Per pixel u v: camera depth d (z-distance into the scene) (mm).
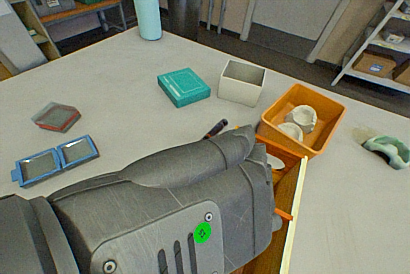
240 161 77
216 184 69
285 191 214
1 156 305
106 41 573
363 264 259
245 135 87
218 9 2536
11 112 363
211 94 461
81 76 454
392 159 365
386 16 1564
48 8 1486
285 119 417
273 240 181
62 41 2008
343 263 257
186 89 422
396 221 303
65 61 486
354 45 2089
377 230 290
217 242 64
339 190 328
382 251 272
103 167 310
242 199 71
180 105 414
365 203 317
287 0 2111
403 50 1654
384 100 2029
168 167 64
